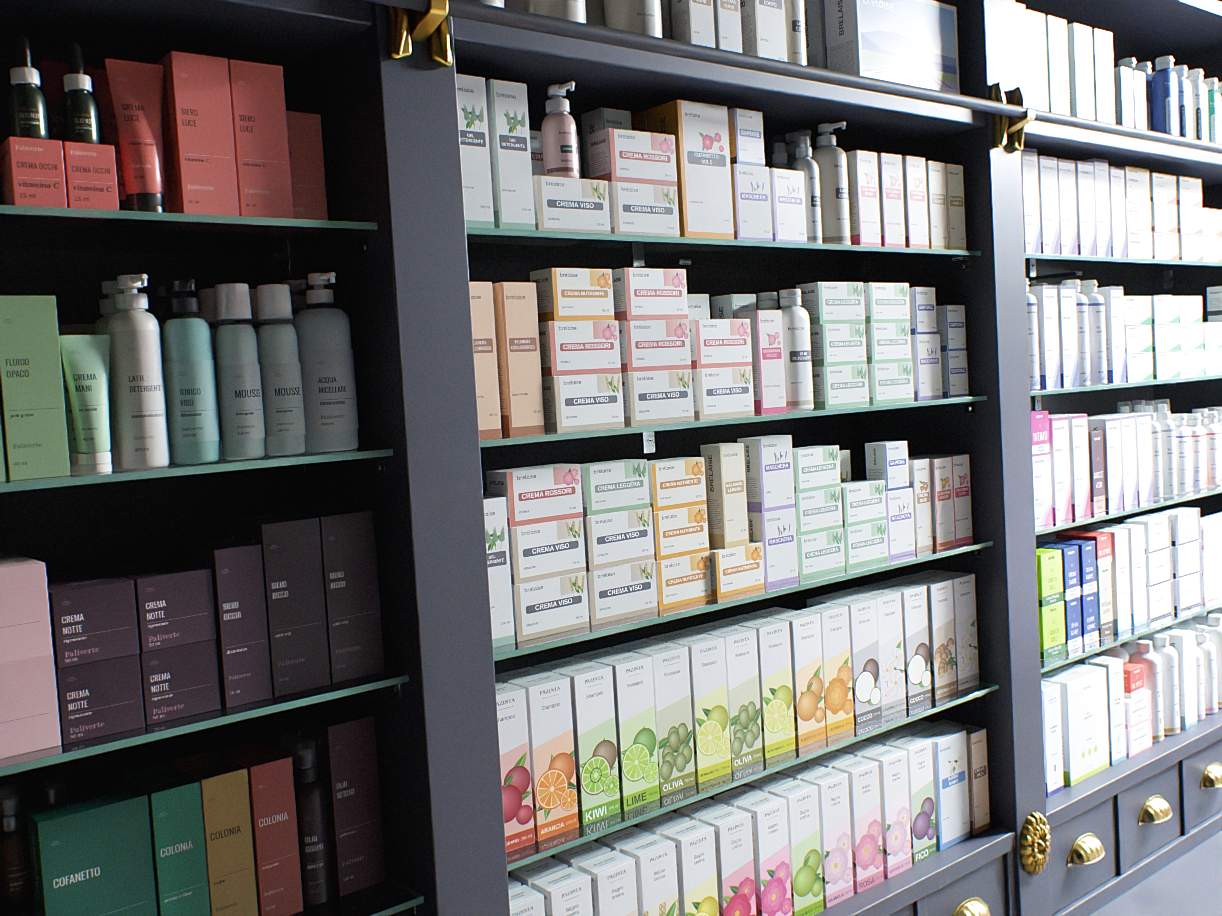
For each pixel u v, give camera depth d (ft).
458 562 4.240
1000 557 6.514
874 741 6.362
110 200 3.602
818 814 5.713
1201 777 8.114
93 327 3.852
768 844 5.475
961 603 6.516
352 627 4.176
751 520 5.553
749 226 5.371
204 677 3.832
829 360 5.782
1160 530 8.007
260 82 3.901
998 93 6.335
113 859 3.757
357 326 4.309
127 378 3.688
